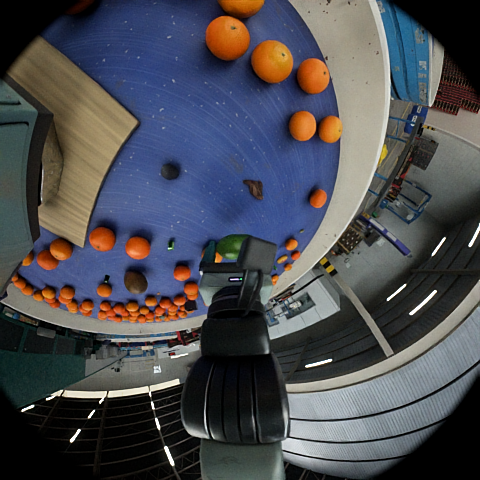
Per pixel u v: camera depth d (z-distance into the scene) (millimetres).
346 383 1298
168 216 231
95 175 104
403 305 2007
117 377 4090
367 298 4703
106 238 160
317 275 5716
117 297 369
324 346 4590
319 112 152
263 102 129
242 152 192
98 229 150
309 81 82
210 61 65
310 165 258
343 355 2789
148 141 123
